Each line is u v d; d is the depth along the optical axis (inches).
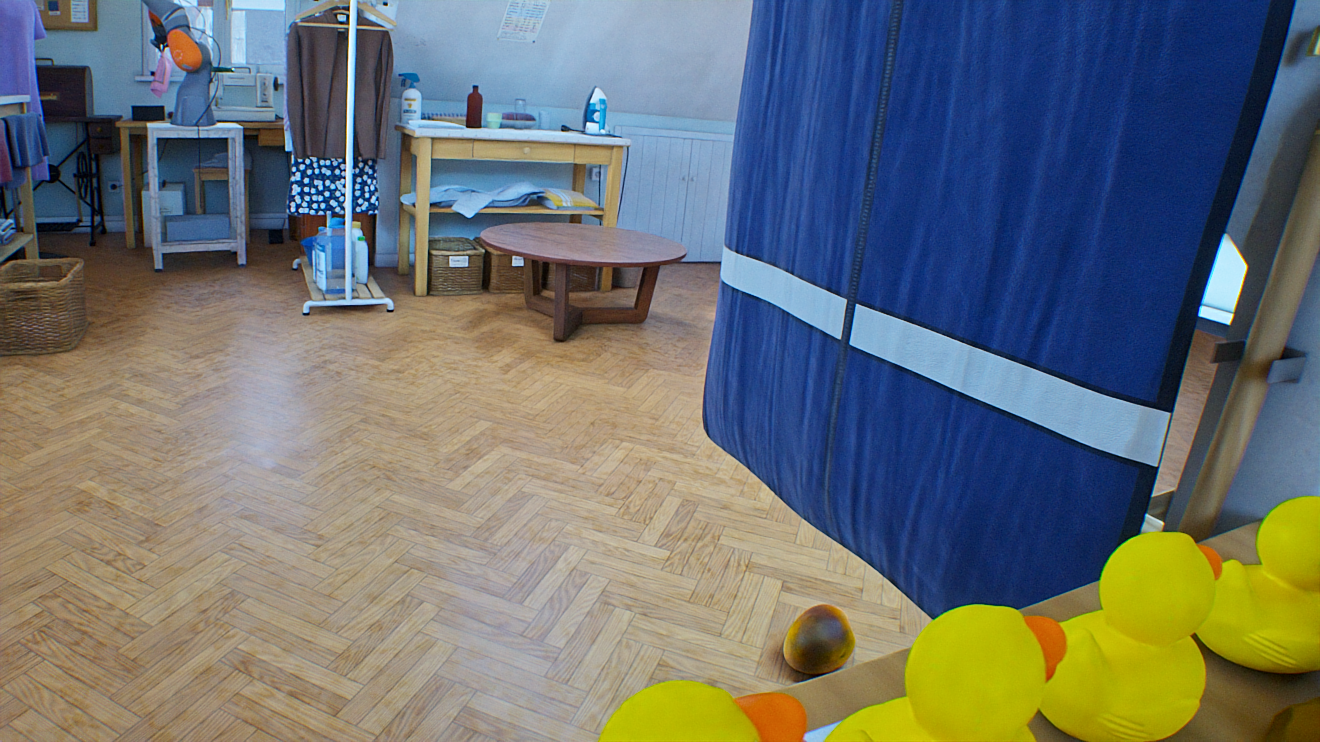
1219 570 11.53
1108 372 20.31
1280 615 12.69
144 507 69.09
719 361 38.50
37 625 51.88
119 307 127.65
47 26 167.94
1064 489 21.78
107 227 187.67
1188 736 11.69
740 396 37.03
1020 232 22.34
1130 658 11.14
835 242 29.53
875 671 13.24
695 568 68.25
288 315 130.72
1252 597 12.76
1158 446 19.72
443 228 173.35
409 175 158.66
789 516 78.32
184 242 153.79
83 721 44.27
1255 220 20.08
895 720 9.73
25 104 134.22
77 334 110.17
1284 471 19.65
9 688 45.78
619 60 165.25
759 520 77.18
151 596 57.02
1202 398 125.93
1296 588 12.98
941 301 25.22
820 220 30.33
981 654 8.75
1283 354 19.48
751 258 35.47
